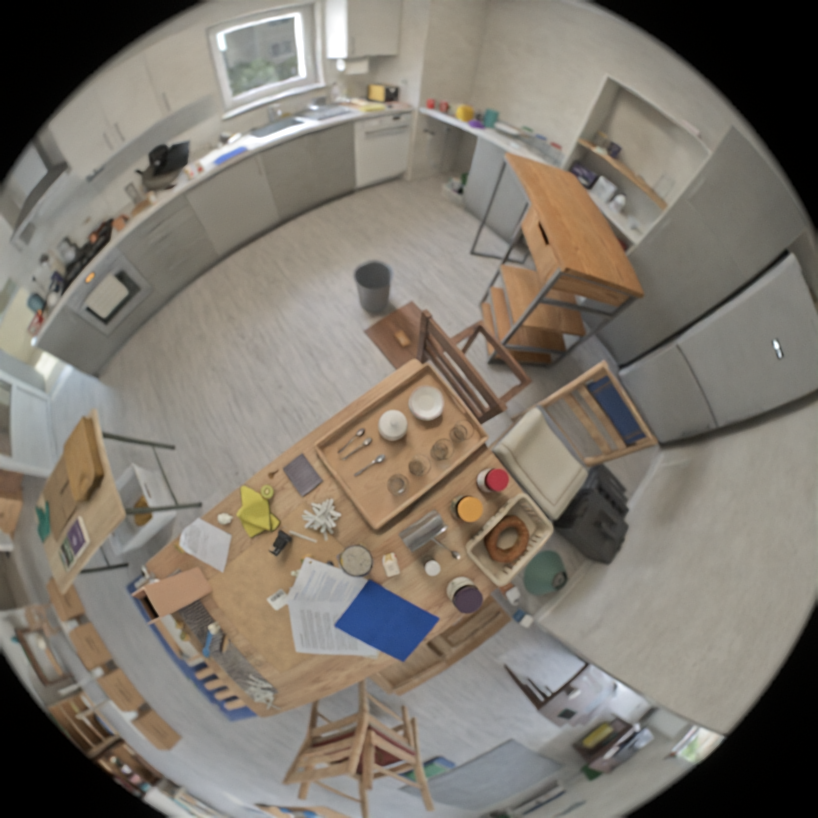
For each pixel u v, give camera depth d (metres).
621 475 1.689
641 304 1.344
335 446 0.891
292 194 1.769
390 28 0.618
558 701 0.807
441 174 2.378
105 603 1.164
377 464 0.885
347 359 1.773
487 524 0.842
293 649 0.716
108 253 0.994
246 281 1.896
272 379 1.717
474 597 0.690
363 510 0.816
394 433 0.838
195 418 1.626
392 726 1.178
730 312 0.691
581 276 0.890
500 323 1.611
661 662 0.464
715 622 0.365
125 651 1.060
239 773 0.774
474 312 1.912
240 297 1.858
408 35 0.693
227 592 0.748
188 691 1.077
